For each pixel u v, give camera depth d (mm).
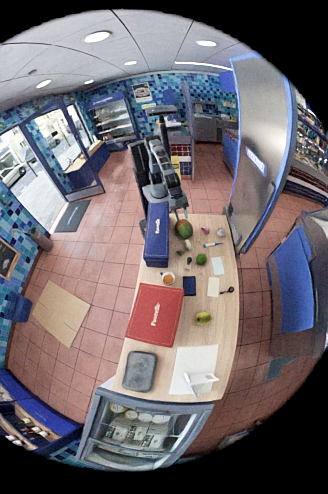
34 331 1529
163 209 780
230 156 1943
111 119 3552
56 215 2929
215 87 1685
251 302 1021
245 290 1125
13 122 1298
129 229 2093
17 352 1338
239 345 823
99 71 1344
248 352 720
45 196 3790
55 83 1183
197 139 3106
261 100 119
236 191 628
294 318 397
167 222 722
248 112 237
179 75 1785
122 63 1130
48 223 2859
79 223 2501
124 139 3660
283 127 102
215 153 2774
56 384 1010
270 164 252
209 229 758
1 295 1519
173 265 711
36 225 2258
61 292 1796
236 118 2183
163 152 643
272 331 684
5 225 1654
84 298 1670
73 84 1670
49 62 453
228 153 1997
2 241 1598
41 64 419
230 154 1917
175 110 619
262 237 1340
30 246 2145
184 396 310
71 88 1925
